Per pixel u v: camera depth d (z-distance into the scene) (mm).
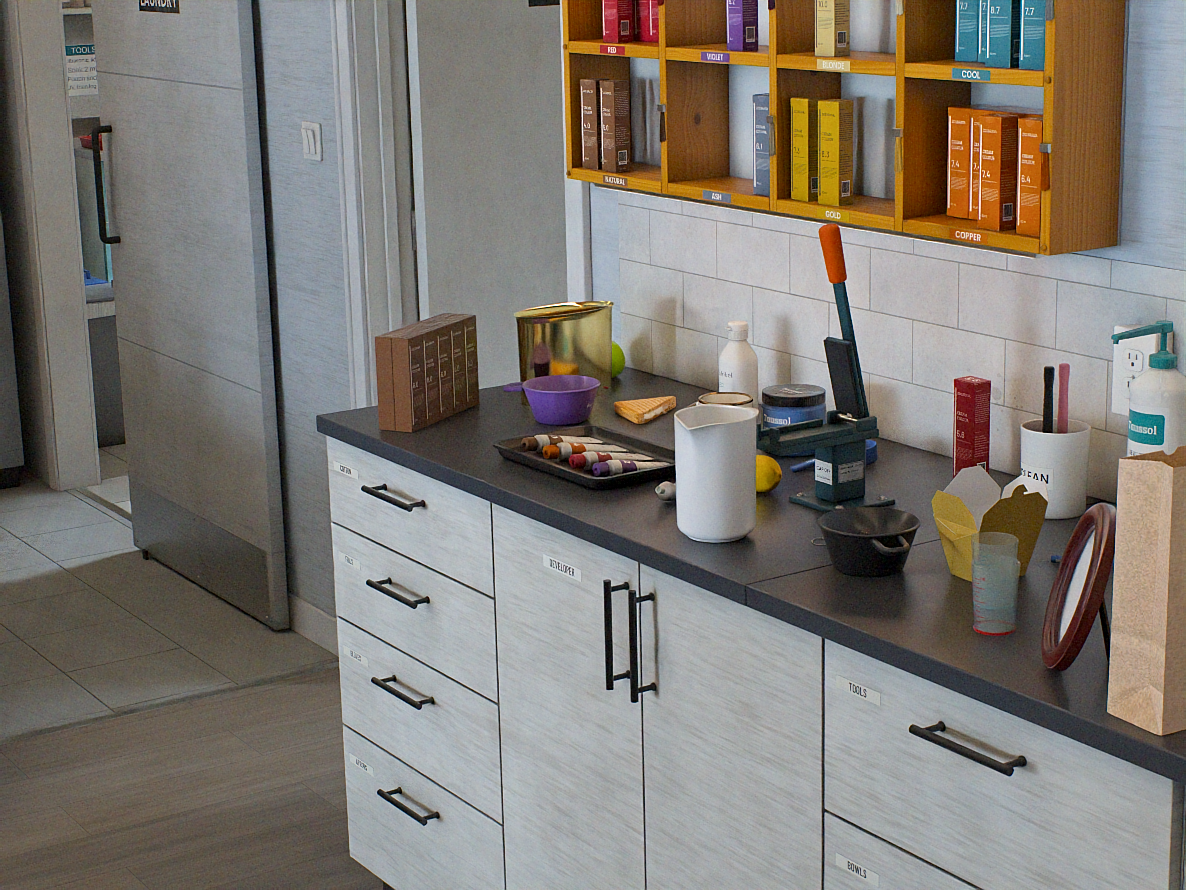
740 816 2810
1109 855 2249
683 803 2919
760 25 3505
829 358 3009
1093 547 2294
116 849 4182
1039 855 2339
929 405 3299
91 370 6814
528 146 4971
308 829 4251
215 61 5188
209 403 5542
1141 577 2192
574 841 3183
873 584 2679
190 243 5487
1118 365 2910
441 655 3451
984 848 2414
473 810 3439
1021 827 2357
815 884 2693
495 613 3285
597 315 3713
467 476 3253
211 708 4917
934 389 3284
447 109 4815
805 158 3280
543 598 3151
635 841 3039
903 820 2527
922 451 3321
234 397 5400
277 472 5323
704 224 3715
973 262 3170
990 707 2369
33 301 6774
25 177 6626
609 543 2945
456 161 4854
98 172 5823
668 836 2964
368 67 4732
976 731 2395
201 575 5766
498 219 4954
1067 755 2279
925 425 3314
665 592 2878
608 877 3117
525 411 3655
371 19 4714
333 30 4740
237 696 4989
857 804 2596
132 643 5374
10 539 6315
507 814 3345
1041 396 3094
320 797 4404
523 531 3171
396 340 3493
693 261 3759
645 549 2871
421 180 4814
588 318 3700
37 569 6011
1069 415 3053
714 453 2826
